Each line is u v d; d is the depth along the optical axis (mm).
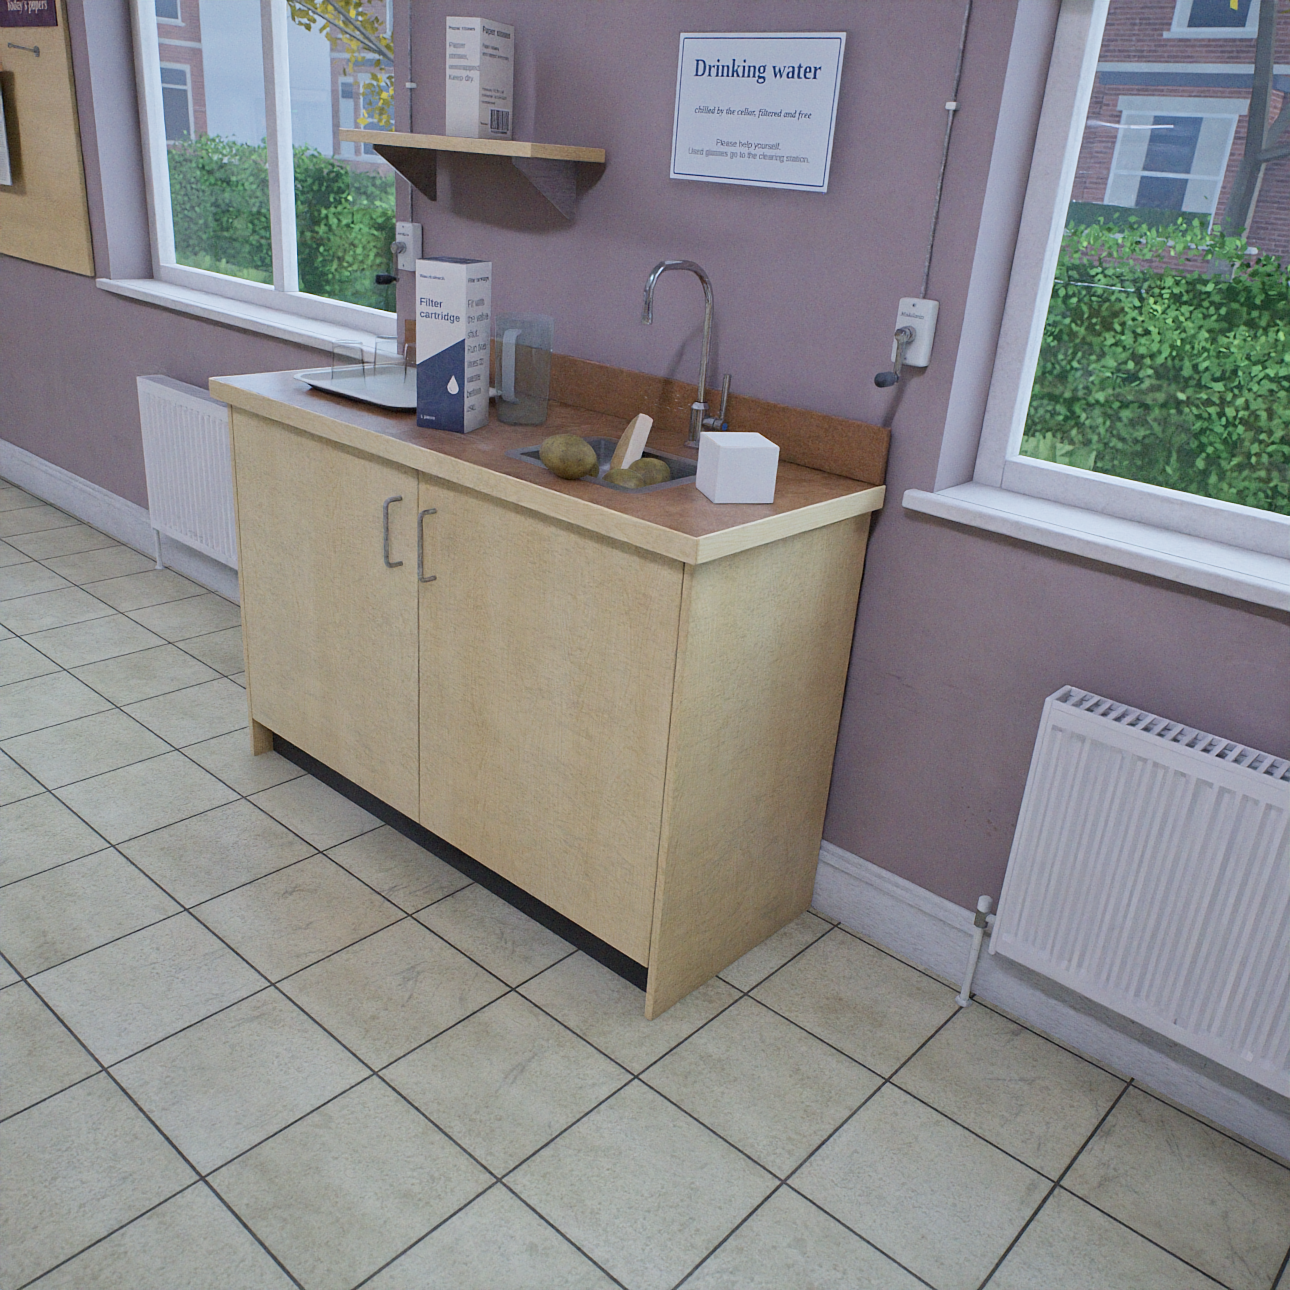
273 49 3152
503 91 2324
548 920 2259
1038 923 1978
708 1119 1848
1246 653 1730
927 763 2151
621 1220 1661
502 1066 1921
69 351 4110
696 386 2239
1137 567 1771
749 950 2248
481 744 2177
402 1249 1591
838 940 2304
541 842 2129
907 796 2199
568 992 2102
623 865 1991
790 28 1969
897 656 2137
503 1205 1670
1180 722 1821
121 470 4070
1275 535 1793
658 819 1904
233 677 3194
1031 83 1819
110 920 2194
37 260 4054
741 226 2131
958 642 2046
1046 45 1817
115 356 3888
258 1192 1659
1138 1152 1852
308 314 3337
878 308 1989
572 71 2302
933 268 1906
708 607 1779
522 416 2335
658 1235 1643
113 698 3027
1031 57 1794
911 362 1936
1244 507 1852
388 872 2403
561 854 2098
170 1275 1530
